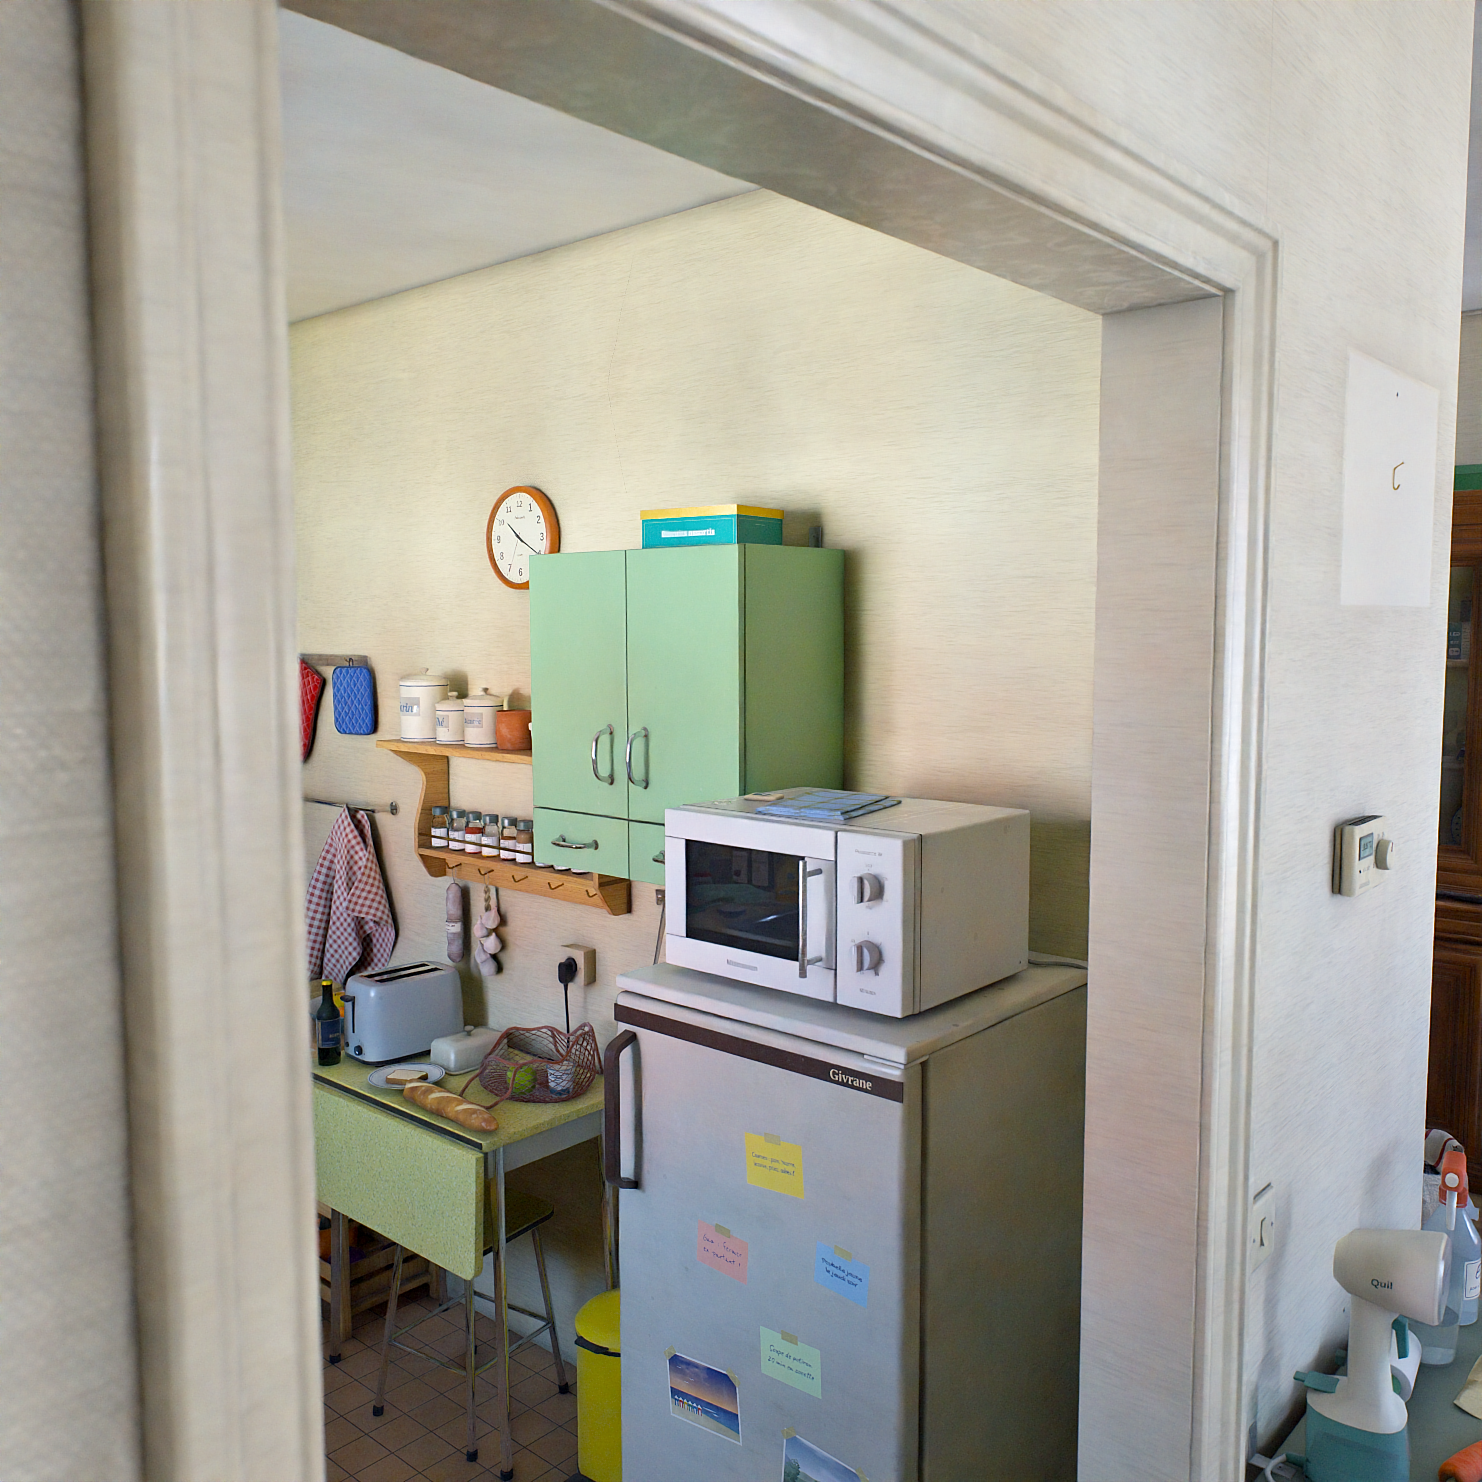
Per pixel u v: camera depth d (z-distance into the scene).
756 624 2.284
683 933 2.040
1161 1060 1.321
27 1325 0.476
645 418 2.790
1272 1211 1.457
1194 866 1.284
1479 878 4.136
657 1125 2.012
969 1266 1.850
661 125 0.802
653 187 2.530
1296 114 1.349
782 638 2.339
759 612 2.288
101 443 0.475
